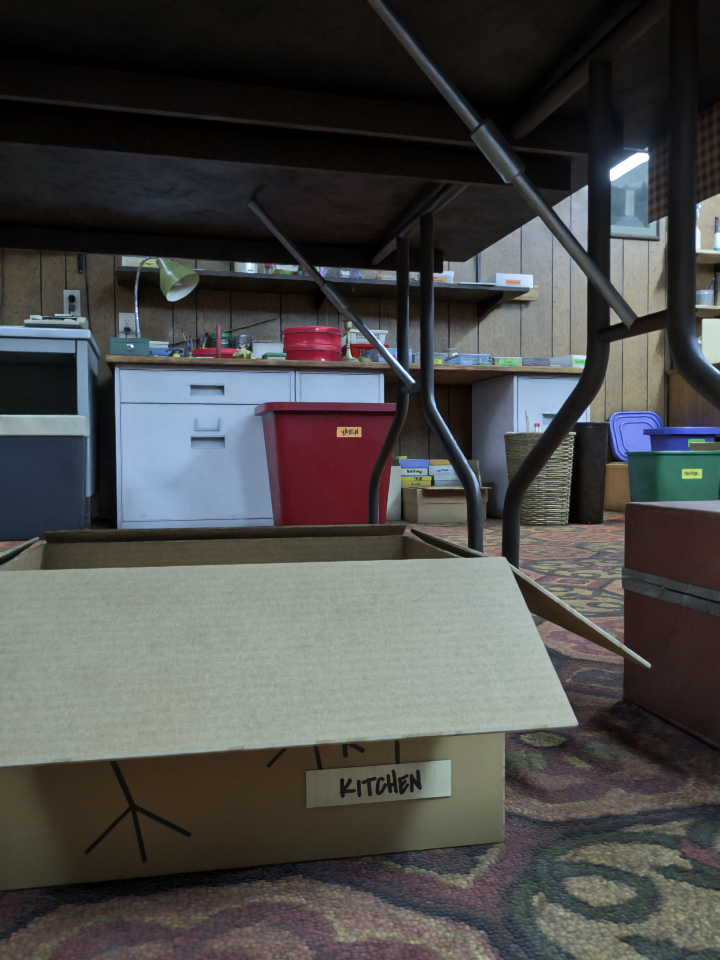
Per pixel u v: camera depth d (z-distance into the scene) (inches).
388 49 34.78
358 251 67.69
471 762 21.69
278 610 19.11
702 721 29.45
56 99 35.80
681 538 30.55
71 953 17.15
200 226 61.21
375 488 68.69
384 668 18.02
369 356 130.55
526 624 19.58
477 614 19.69
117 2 31.10
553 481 120.62
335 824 21.06
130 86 36.57
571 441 121.18
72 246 61.99
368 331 56.79
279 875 20.31
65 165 48.35
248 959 16.92
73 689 16.72
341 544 31.87
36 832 19.69
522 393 132.92
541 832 22.57
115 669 17.24
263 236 64.06
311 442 109.12
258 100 38.04
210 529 31.10
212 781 20.43
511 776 26.53
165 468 118.86
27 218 58.96
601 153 33.35
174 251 63.92
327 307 144.10
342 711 16.97
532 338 158.69
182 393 119.12
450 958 16.92
